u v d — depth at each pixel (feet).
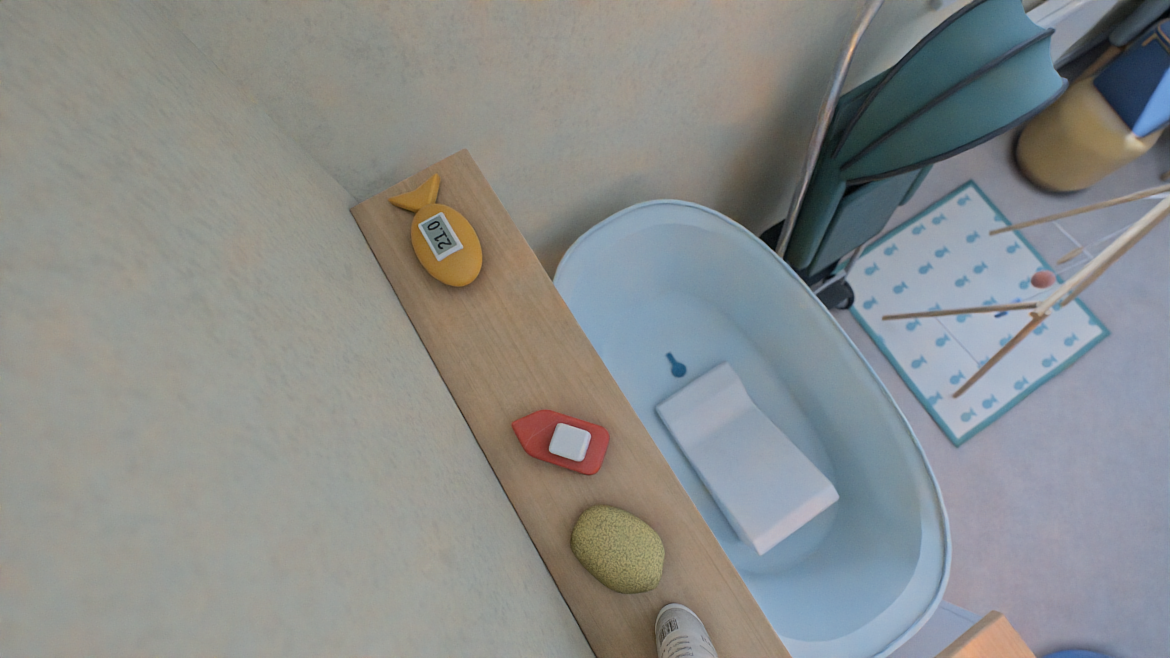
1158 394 5.360
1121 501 5.081
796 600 2.386
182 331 0.507
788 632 2.113
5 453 0.300
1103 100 5.129
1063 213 4.931
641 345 3.032
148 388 0.426
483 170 1.909
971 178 6.015
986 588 4.870
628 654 1.194
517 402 1.345
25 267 0.384
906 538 2.246
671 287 3.043
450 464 1.029
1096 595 4.858
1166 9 5.186
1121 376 5.408
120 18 0.795
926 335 5.494
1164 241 5.816
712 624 1.211
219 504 0.425
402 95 1.441
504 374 1.364
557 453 1.181
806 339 2.543
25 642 0.259
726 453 2.719
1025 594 4.858
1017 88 2.085
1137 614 4.817
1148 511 5.057
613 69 1.842
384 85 1.383
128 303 0.461
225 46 1.093
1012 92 2.085
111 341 0.419
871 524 2.476
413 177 1.517
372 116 1.443
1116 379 5.400
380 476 0.720
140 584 0.328
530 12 1.447
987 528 5.010
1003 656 2.195
